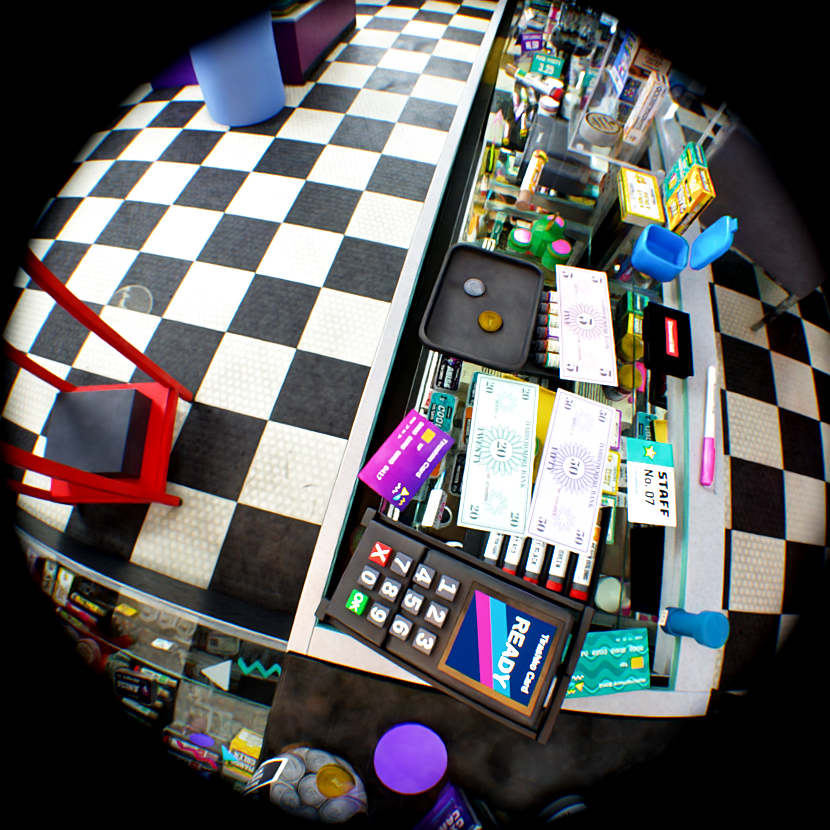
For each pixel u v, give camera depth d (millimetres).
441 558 272
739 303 1703
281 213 1670
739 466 1402
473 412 379
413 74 2163
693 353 427
